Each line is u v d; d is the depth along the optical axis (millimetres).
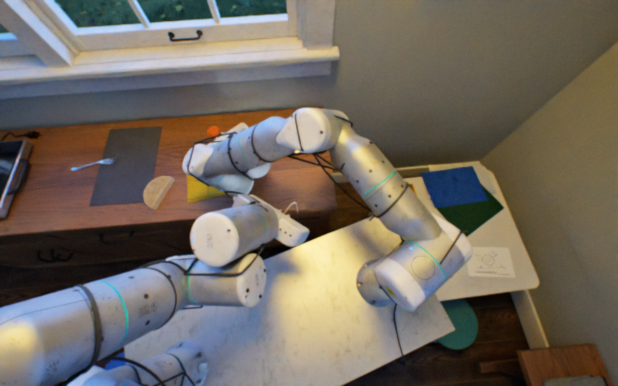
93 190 1058
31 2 783
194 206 1027
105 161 1098
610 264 1126
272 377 845
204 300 508
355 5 824
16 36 810
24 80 917
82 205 1034
